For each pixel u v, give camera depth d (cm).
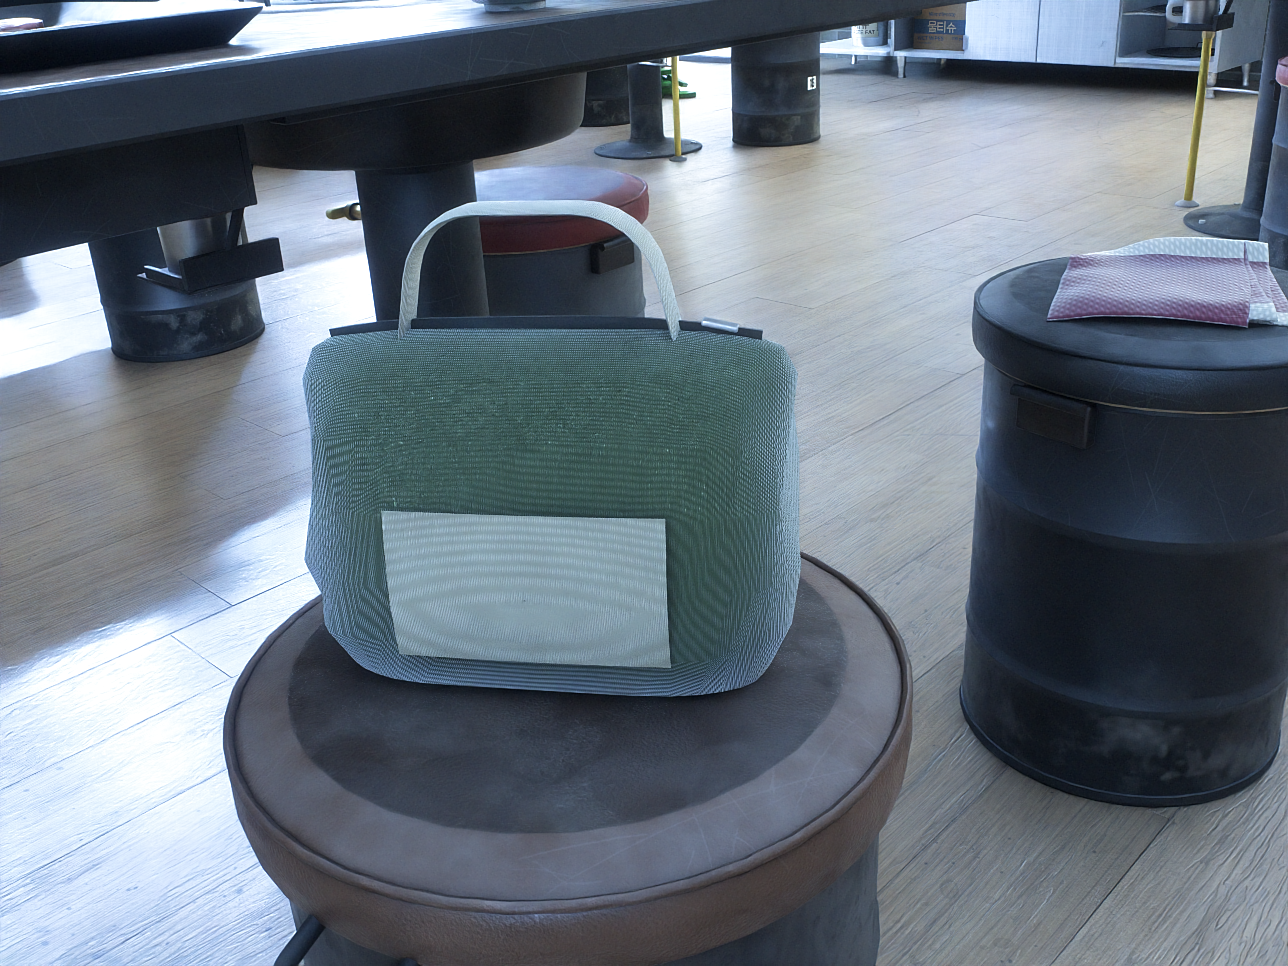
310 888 51.2
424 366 54.3
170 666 146.2
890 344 236.8
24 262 335.0
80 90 58.2
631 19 82.3
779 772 52.5
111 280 245.0
